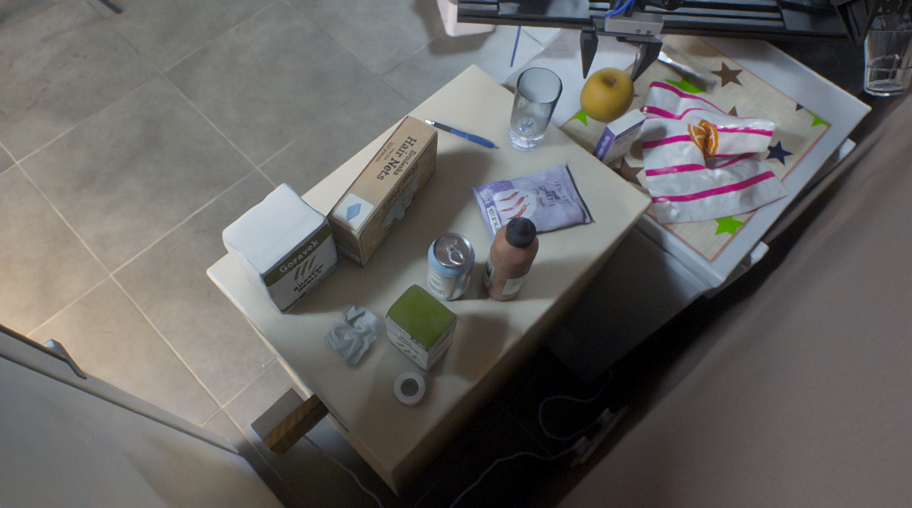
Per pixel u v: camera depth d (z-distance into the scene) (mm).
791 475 434
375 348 872
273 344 871
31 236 1959
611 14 964
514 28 2418
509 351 887
